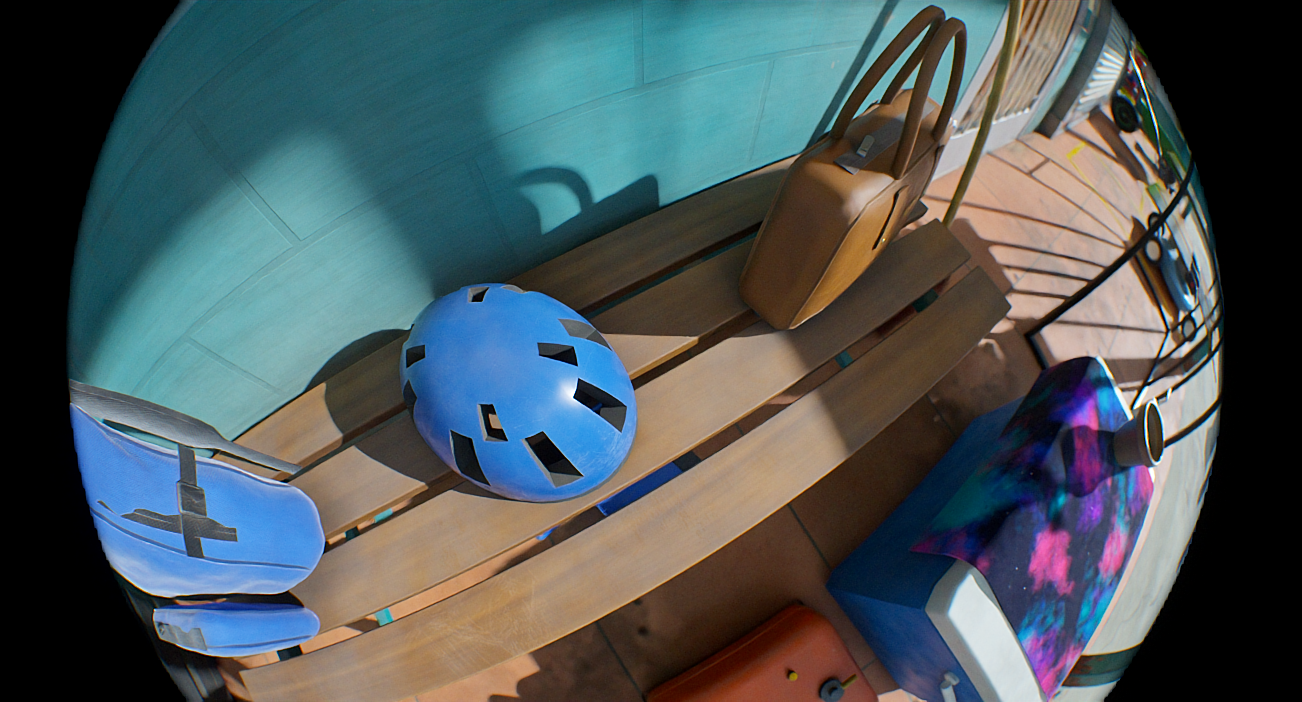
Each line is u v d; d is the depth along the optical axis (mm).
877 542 705
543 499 376
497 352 322
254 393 438
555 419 323
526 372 320
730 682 541
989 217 1150
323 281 393
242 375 403
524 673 666
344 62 236
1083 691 451
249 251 302
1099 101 1679
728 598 732
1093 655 445
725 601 730
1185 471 684
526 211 491
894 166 304
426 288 500
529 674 666
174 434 224
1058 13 760
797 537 778
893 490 809
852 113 301
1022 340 957
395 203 377
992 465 529
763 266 409
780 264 389
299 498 334
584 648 692
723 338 960
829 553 762
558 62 347
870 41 506
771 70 485
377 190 352
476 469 365
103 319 179
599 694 653
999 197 1197
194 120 172
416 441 424
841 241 321
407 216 399
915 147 333
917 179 342
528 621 351
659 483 824
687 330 478
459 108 334
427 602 716
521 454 321
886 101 361
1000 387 901
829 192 303
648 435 429
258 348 394
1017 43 1112
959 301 497
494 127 372
